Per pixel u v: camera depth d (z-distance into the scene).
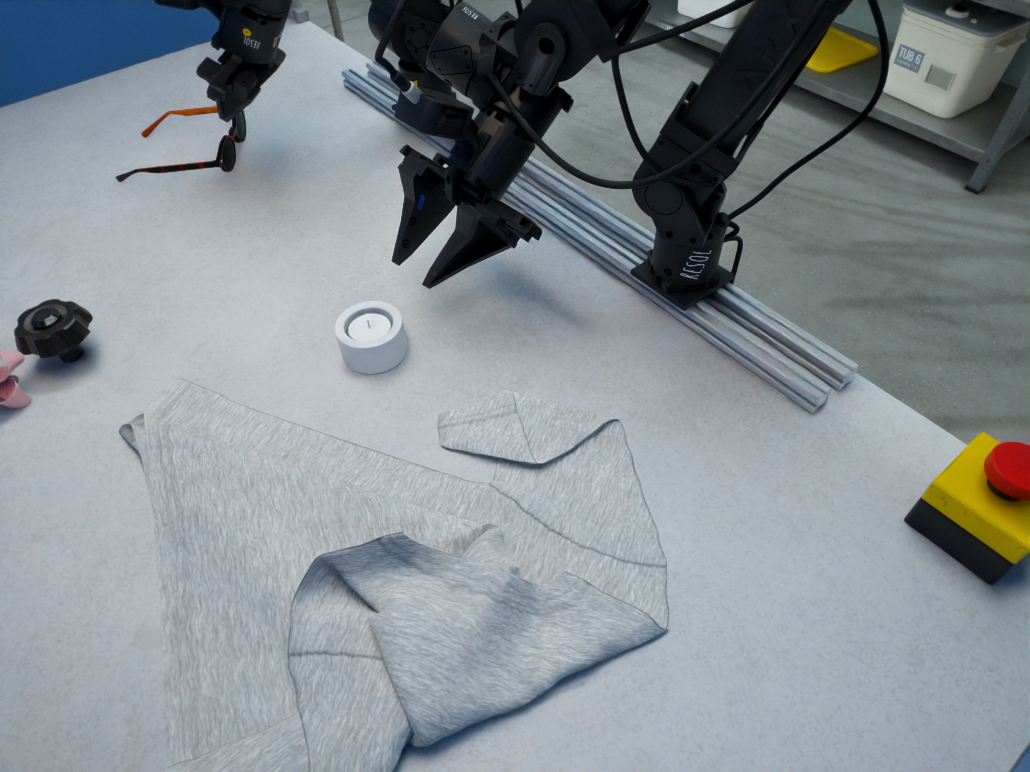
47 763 0.422
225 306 0.687
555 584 0.476
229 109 0.798
